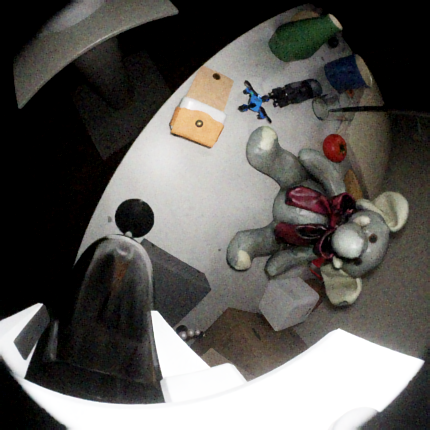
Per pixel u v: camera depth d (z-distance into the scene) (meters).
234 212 0.273
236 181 0.257
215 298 0.320
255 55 0.197
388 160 0.372
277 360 0.227
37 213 0.697
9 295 0.661
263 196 0.281
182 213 0.247
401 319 0.185
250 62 0.200
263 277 0.343
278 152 0.217
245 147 0.245
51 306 0.872
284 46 0.164
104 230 0.217
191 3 0.527
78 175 0.751
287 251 0.265
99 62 0.259
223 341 0.290
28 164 0.588
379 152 0.331
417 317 0.140
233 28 0.693
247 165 0.255
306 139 0.274
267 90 0.224
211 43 0.714
